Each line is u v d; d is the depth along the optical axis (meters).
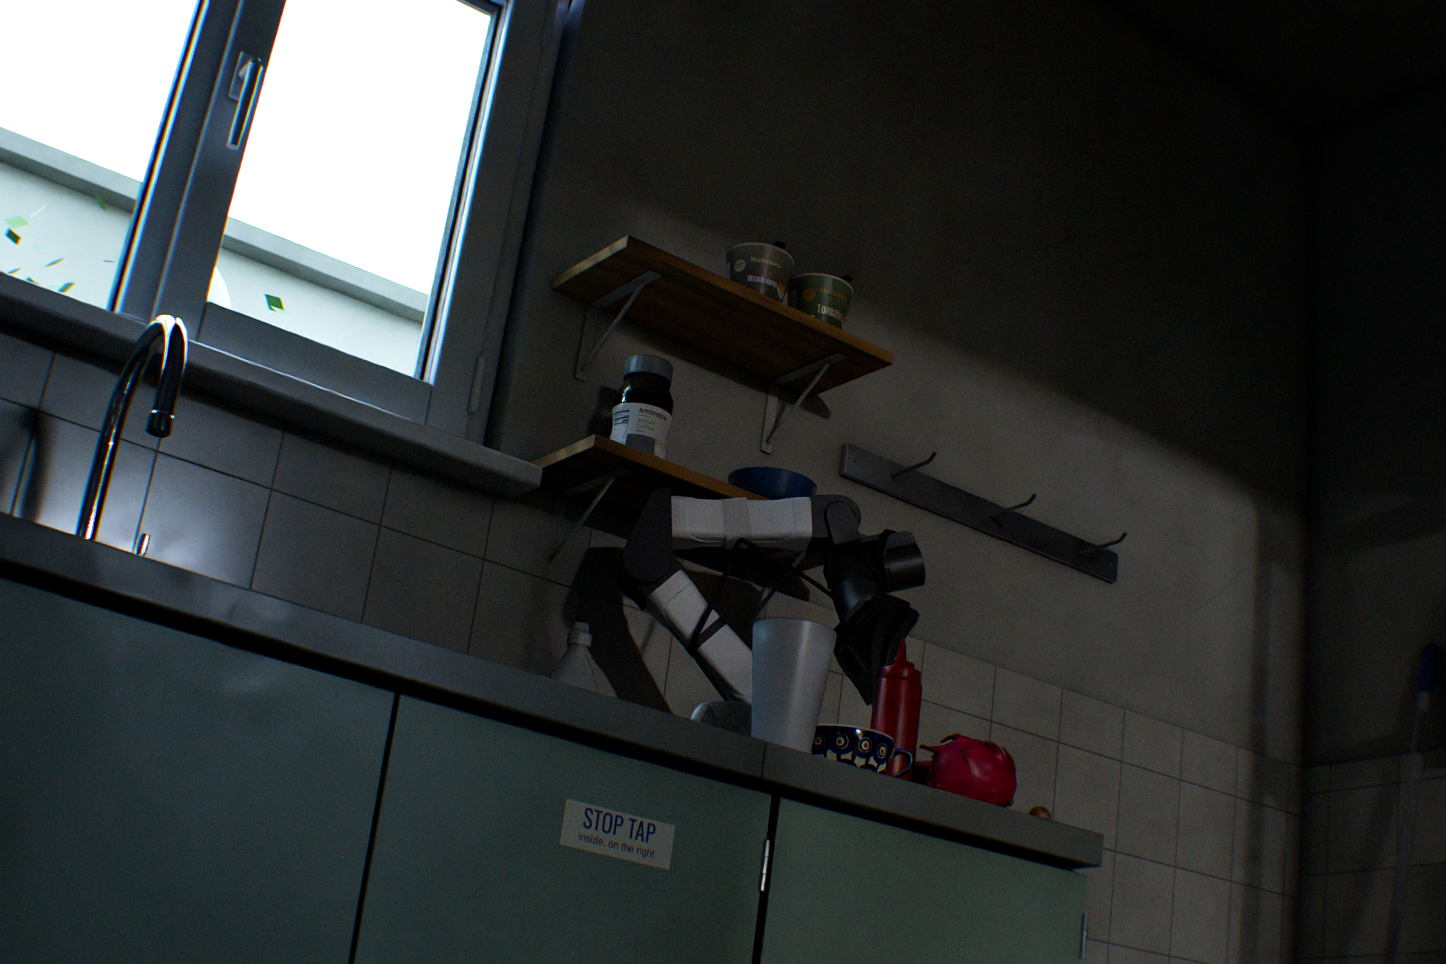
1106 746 2.974
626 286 2.478
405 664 1.560
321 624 1.522
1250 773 3.183
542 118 2.633
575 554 2.443
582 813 1.653
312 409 2.184
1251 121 3.645
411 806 1.553
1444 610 3.137
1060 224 3.202
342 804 1.516
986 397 2.991
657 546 2.283
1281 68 3.549
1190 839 3.051
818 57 2.933
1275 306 3.548
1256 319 3.498
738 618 2.581
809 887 1.787
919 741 2.733
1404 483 3.294
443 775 1.578
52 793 1.370
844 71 2.962
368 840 1.523
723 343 2.619
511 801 1.613
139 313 2.199
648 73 2.712
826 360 2.623
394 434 2.238
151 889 1.401
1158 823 3.011
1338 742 3.239
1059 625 2.979
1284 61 3.526
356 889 1.506
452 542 2.335
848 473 2.759
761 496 2.418
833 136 2.913
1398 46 3.419
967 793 1.993
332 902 1.490
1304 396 3.541
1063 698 2.937
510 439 2.431
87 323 2.028
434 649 1.580
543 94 2.643
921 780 2.090
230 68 2.320
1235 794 3.146
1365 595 3.291
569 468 2.359
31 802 1.359
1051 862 2.016
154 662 1.445
